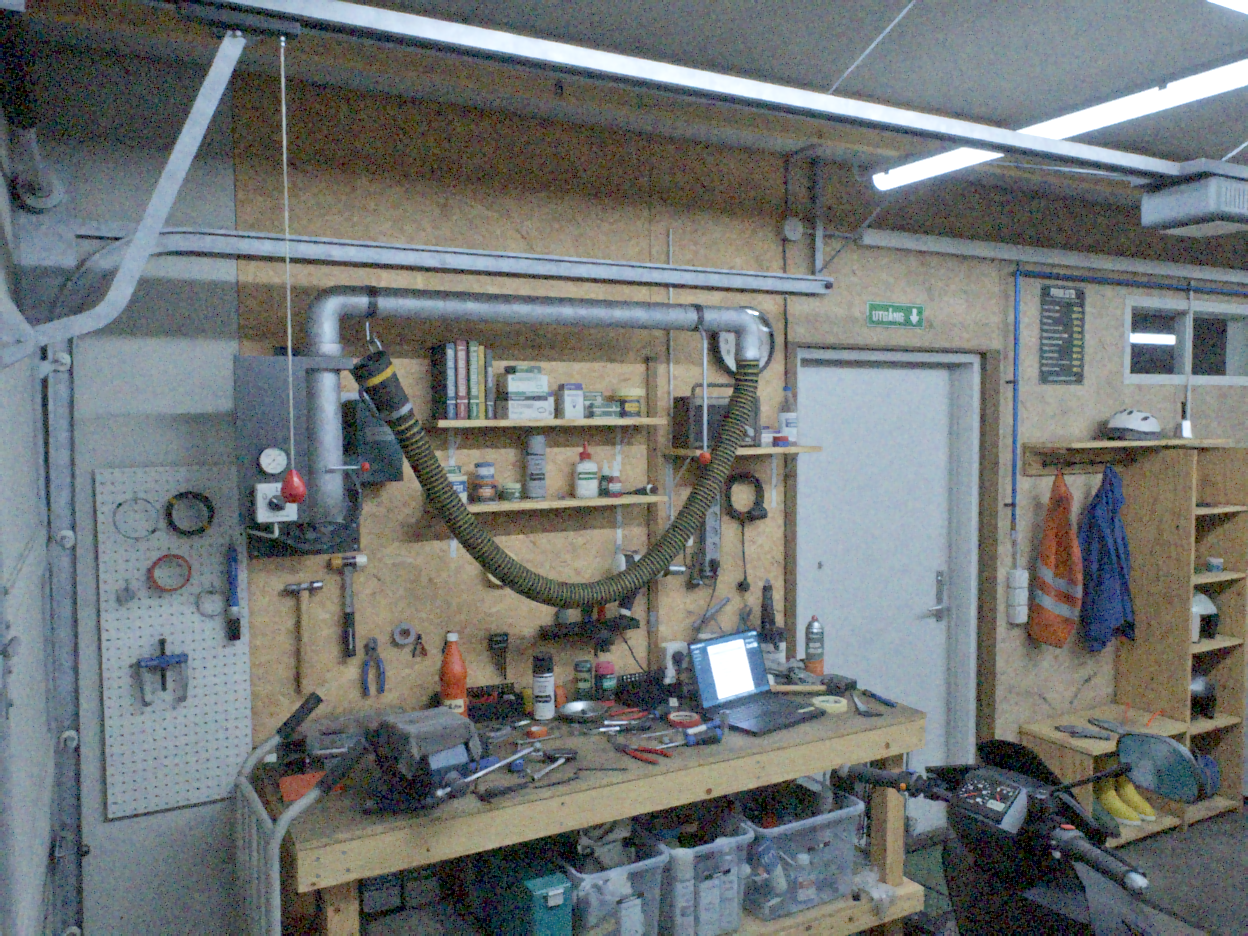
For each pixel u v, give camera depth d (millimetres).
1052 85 2739
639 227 3183
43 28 2291
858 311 3644
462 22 2234
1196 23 2307
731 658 3019
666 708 2907
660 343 3241
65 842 2365
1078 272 4228
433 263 2818
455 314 2569
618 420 2992
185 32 1961
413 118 2812
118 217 2465
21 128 1746
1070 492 4087
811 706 2959
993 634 4057
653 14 2234
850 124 1926
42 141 2380
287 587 2668
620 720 2889
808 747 2734
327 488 2422
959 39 2396
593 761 2550
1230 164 2351
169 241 2487
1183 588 4179
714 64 2557
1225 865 3911
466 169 2895
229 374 2607
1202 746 4553
